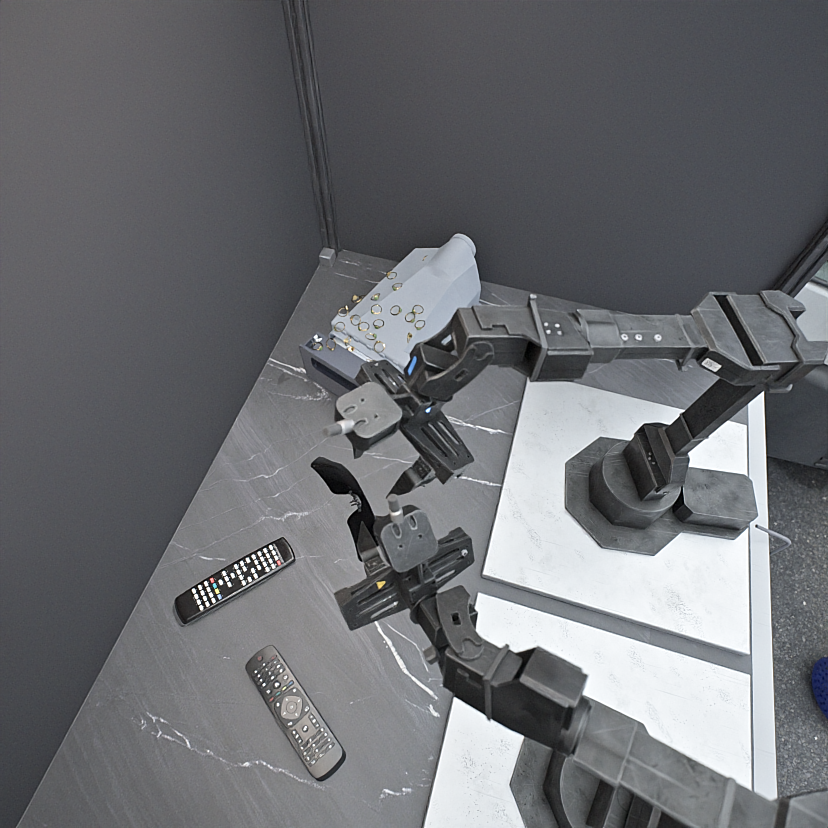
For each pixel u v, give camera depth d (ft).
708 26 2.376
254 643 2.740
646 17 2.414
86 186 1.856
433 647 1.677
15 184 1.609
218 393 3.093
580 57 2.618
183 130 2.254
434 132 3.152
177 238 2.394
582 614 2.829
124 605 2.720
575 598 2.813
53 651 2.295
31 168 1.645
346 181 3.619
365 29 2.795
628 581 2.860
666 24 2.414
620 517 2.890
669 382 3.573
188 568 2.925
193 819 2.377
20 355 1.773
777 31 2.322
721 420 2.283
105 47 1.789
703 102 2.625
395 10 2.682
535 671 1.424
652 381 3.576
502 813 2.353
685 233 3.222
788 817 1.220
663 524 2.990
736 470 3.193
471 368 1.637
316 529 3.043
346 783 2.449
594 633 2.728
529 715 1.437
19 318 1.735
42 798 2.408
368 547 1.919
